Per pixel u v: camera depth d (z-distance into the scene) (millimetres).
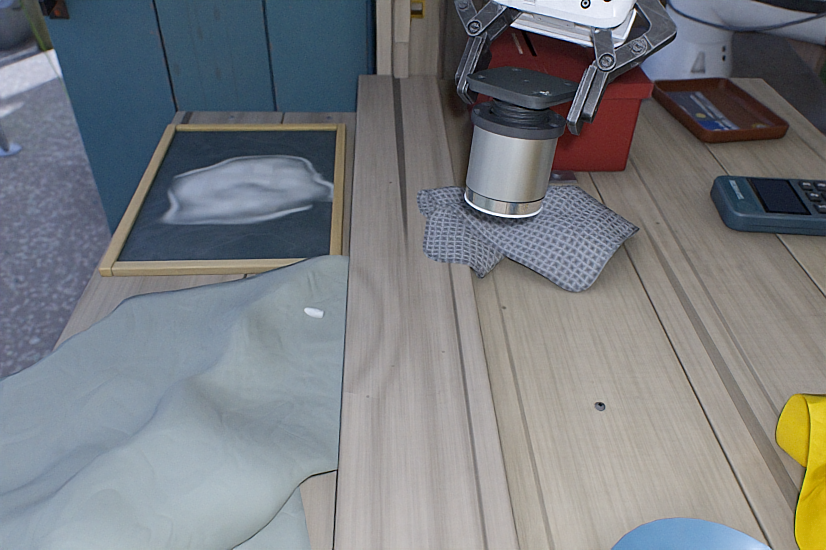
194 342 543
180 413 429
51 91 3035
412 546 393
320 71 1019
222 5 942
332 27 983
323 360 534
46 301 1952
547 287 612
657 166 787
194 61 981
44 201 2351
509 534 400
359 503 414
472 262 602
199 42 966
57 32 932
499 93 465
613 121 735
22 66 3238
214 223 673
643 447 477
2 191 2395
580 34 504
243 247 643
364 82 901
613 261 644
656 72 1204
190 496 386
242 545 414
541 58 757
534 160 483
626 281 621
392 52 928
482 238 631
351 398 478
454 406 474
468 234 629
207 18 949
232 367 502
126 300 587
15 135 2712
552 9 465
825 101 1152
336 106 1056
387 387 486
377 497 417
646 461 468
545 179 500
